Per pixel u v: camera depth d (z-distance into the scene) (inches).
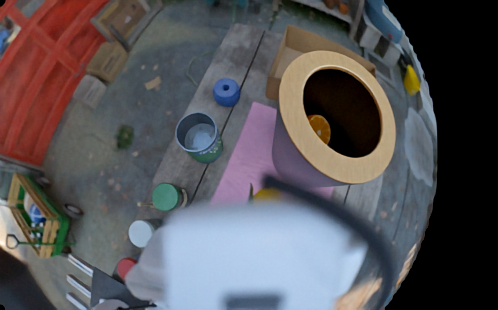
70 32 62.64
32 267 65.46
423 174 32.42
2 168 50.80
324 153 9.93
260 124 23.53
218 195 22.77
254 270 2.12
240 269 2.17
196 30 71.07
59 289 58.76
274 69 22.07
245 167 22.77
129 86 71.53
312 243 1.97
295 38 22.52
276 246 2.09
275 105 23.64
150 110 66.07
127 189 61.10
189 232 2.46
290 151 12.10
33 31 45.59
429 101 25.65
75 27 63.45
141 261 5.68
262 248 2.13
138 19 78.17
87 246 59.98
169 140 61.49
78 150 70.76
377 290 29.83
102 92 73.18
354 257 3.60
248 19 66.75
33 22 42.86
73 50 69.51
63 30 59.19
